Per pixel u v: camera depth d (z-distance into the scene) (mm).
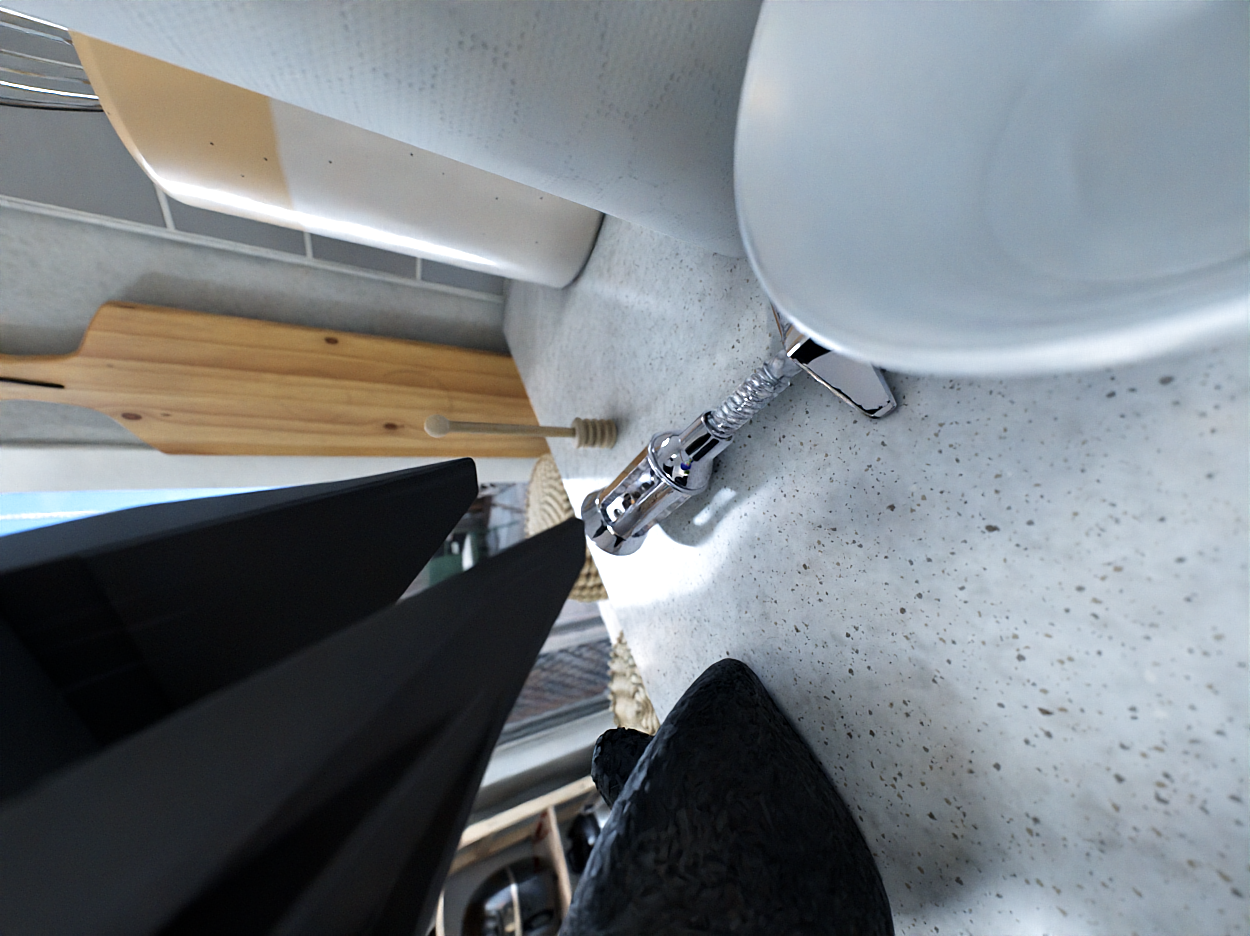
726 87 94
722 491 176
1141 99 71
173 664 82
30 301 388
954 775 101
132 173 359
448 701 69
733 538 170
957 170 83
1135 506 76
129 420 451
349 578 101
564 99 90
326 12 72
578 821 1865
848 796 126
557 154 104
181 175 204
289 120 194
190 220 390
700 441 156
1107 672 79
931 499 106
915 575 109
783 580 147
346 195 226
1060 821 85
